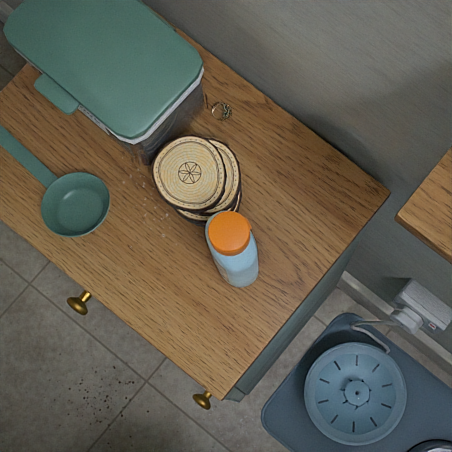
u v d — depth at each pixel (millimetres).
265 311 987
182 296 990
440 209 621
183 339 980
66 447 1772
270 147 1025
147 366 1804
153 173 946
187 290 991
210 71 1043
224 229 834
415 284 1393
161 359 1807
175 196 941
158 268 996
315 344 1809
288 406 1786
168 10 1100
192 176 945
